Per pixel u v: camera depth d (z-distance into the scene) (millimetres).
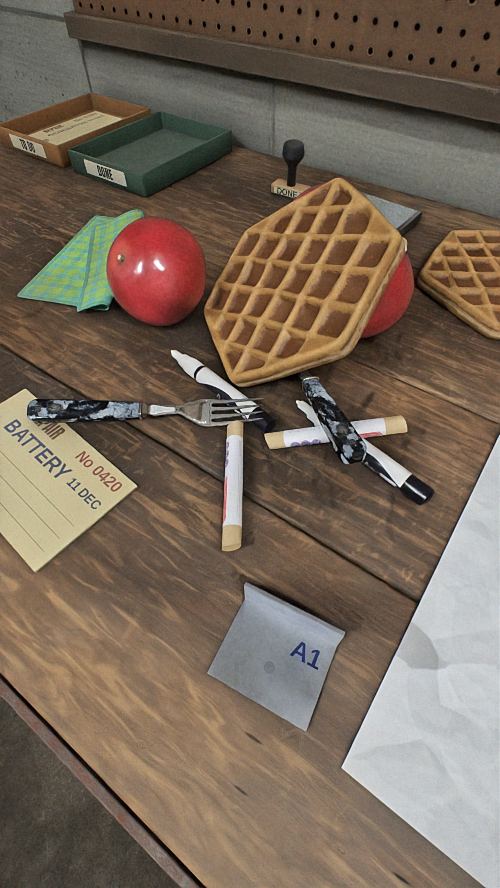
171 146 685
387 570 279
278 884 192
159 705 233
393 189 614
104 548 287
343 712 231
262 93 631
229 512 287
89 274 471
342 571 278
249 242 416
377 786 211
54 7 734
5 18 809
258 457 332
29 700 235
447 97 491
